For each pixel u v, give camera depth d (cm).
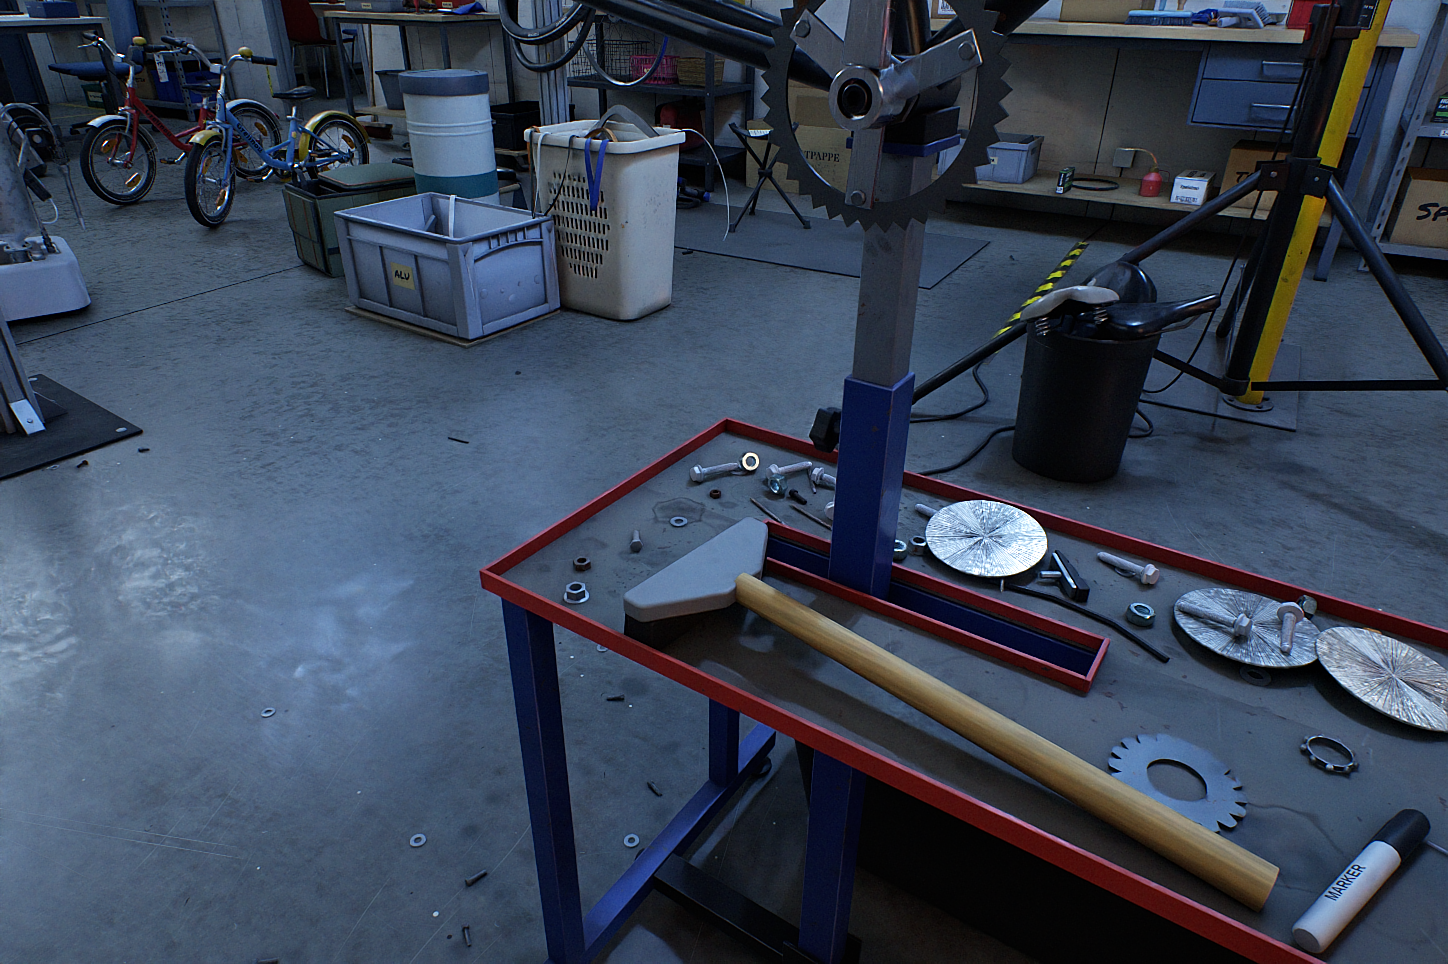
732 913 105.5
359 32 625.8
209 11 694.0
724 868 117.6
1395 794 56.7
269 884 114.9
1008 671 66.4
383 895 113.7
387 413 238.1
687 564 69.6
